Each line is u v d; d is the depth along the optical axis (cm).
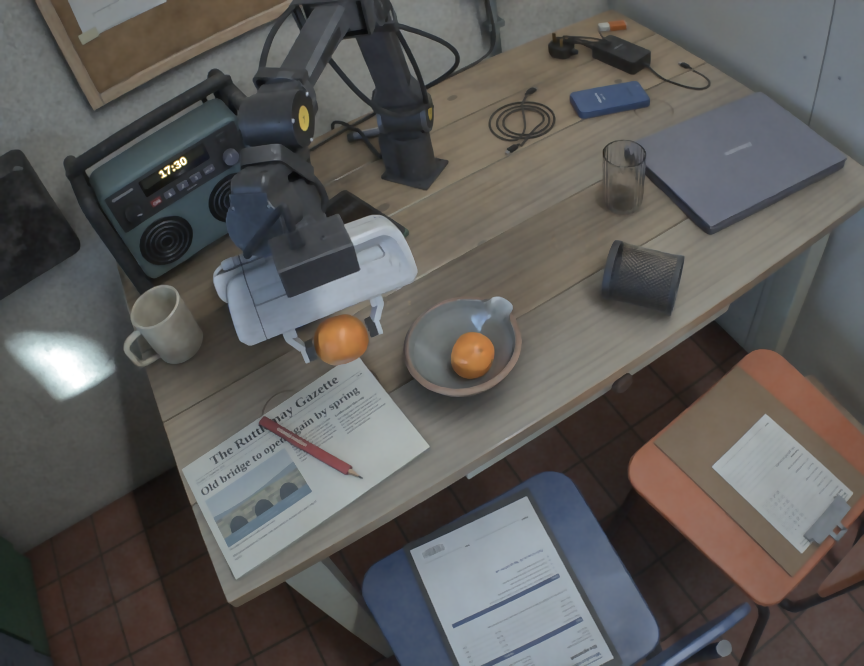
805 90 107.2
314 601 99.3
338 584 99.2
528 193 108.0
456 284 99.1
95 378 143.8
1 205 97.9
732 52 119.1
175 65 105.8
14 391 133.2
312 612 147.8
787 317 125.5
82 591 158.5
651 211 101.4
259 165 59.4
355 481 82.3
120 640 149.2
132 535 166.7
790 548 94.4
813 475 100.4
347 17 72.6
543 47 134.3
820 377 142.6
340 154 122.8
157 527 167.1
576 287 95.0
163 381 97.8
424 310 97.2
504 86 127.5
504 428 83.8
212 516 82.4
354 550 155.6
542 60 131.3
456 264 101.4
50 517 164.5
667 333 87.8
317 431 87.5
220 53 110.9
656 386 167.5
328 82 126.3
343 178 118.3
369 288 70.0
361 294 70.0
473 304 88.4
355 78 128.7
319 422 88.3
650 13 134.5
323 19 69.8
